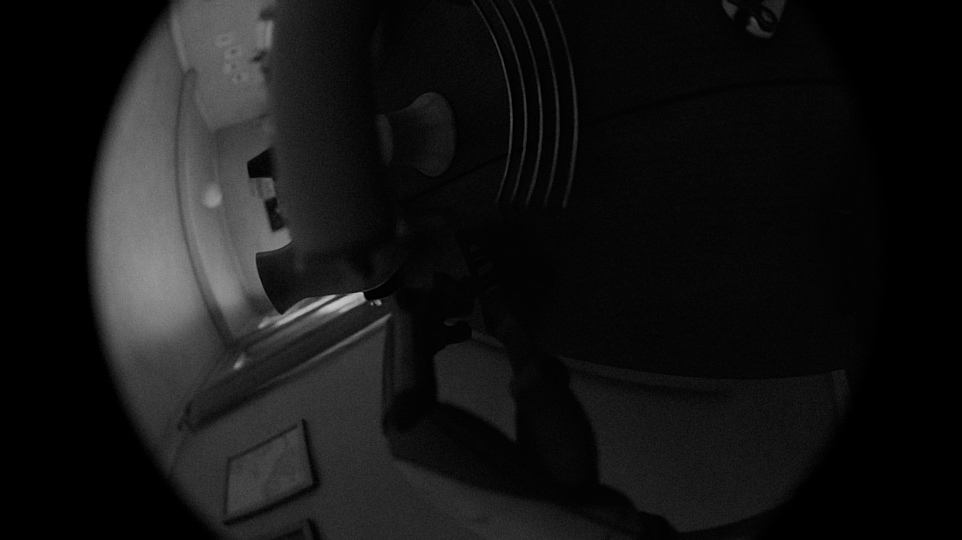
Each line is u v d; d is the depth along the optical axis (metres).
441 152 0.183
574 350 0.176
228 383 0.634
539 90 0.116
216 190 1.692
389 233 0.056
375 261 0.226
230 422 0.461
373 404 0.674
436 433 0.053
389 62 0.203
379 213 0.051
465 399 0.637
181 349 0.619
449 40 0.143
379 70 0.222
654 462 0.256
